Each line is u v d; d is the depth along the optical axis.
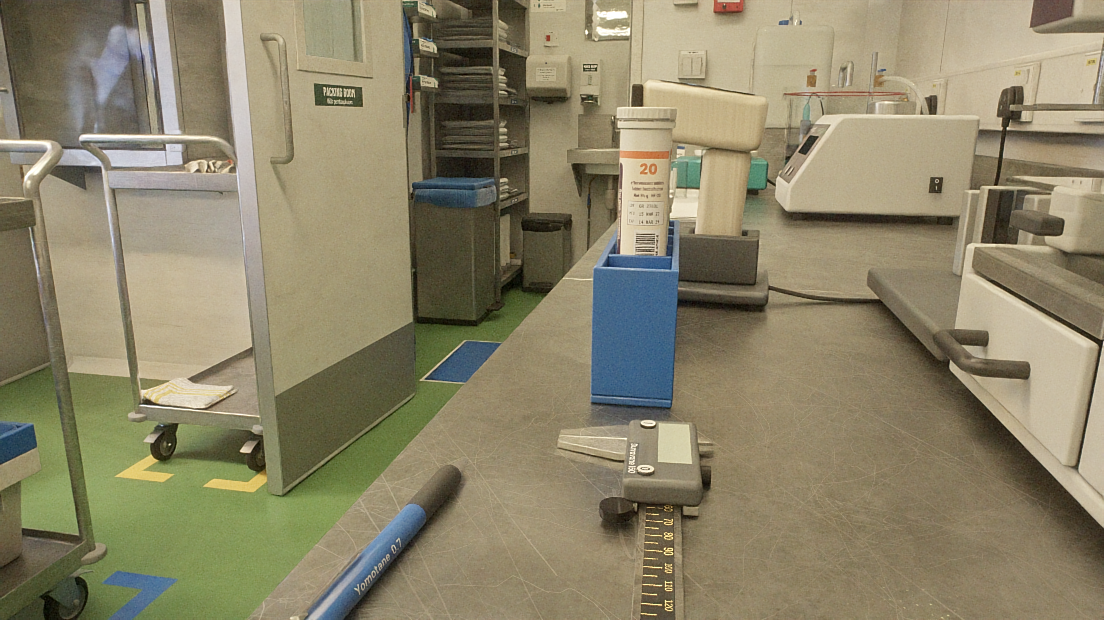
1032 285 0.332
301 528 1.942
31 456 1.483
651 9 2.382
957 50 1.659
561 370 0.462
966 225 0.612
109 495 2.101
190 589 1.688
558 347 0.508
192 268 2.935
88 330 3.102
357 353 2.421
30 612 1.605
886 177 1.123
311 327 2.166
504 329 3.791
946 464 0.339
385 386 2.620
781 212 1.270
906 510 0.299
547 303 0.629
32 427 1.482
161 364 3.068
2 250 2.902
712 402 0.411
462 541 0.274
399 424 2.605
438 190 3.682
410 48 3.392
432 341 3.576
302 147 2.059
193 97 2.565
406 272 2.710
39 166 1.379
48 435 2.490
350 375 2.390
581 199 4.735
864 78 2.306
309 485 2.169
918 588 0.248
